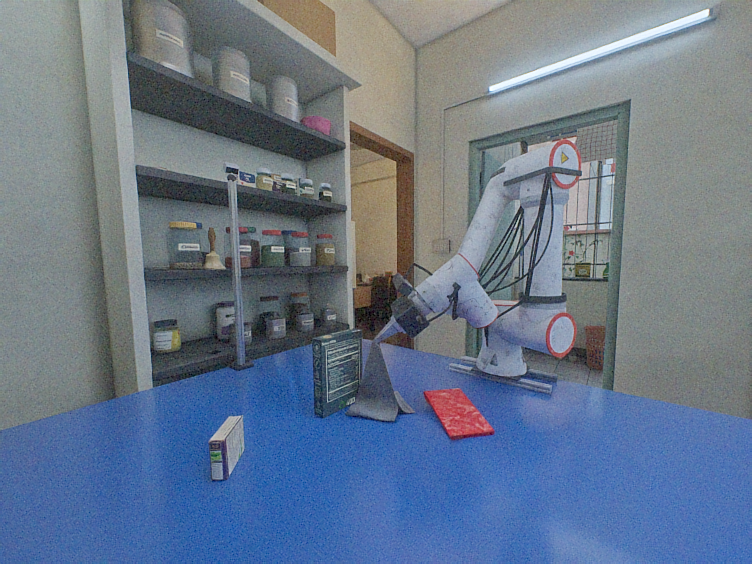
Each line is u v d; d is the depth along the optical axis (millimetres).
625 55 1804
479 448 598
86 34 982
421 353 1207
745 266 1580
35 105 954
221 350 1182
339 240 1654
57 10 982
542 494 480
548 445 605
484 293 740
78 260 1047
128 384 999
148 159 1189
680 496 473
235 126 1300
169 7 964
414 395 834
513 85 2161
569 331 788
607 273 3435
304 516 442
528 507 455
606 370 2013
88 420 717
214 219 1393
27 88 940
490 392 848
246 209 1511
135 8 942
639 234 1828
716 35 1580
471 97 2368
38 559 382
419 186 2723
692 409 743
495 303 929
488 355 931
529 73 2064
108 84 871
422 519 435
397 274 764
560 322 770
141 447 611
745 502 460
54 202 996
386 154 2547
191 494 486
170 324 1154
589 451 585
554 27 2010
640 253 1832
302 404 788
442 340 2701
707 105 1618
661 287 1786
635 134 1804
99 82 929
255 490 493
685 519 431
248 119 1237
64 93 1002
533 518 435
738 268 1595
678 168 1704
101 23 866
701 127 1638
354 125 2081
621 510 448
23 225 947
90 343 1082
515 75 2175
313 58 1345
